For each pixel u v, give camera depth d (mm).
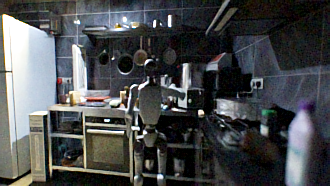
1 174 1679
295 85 864
